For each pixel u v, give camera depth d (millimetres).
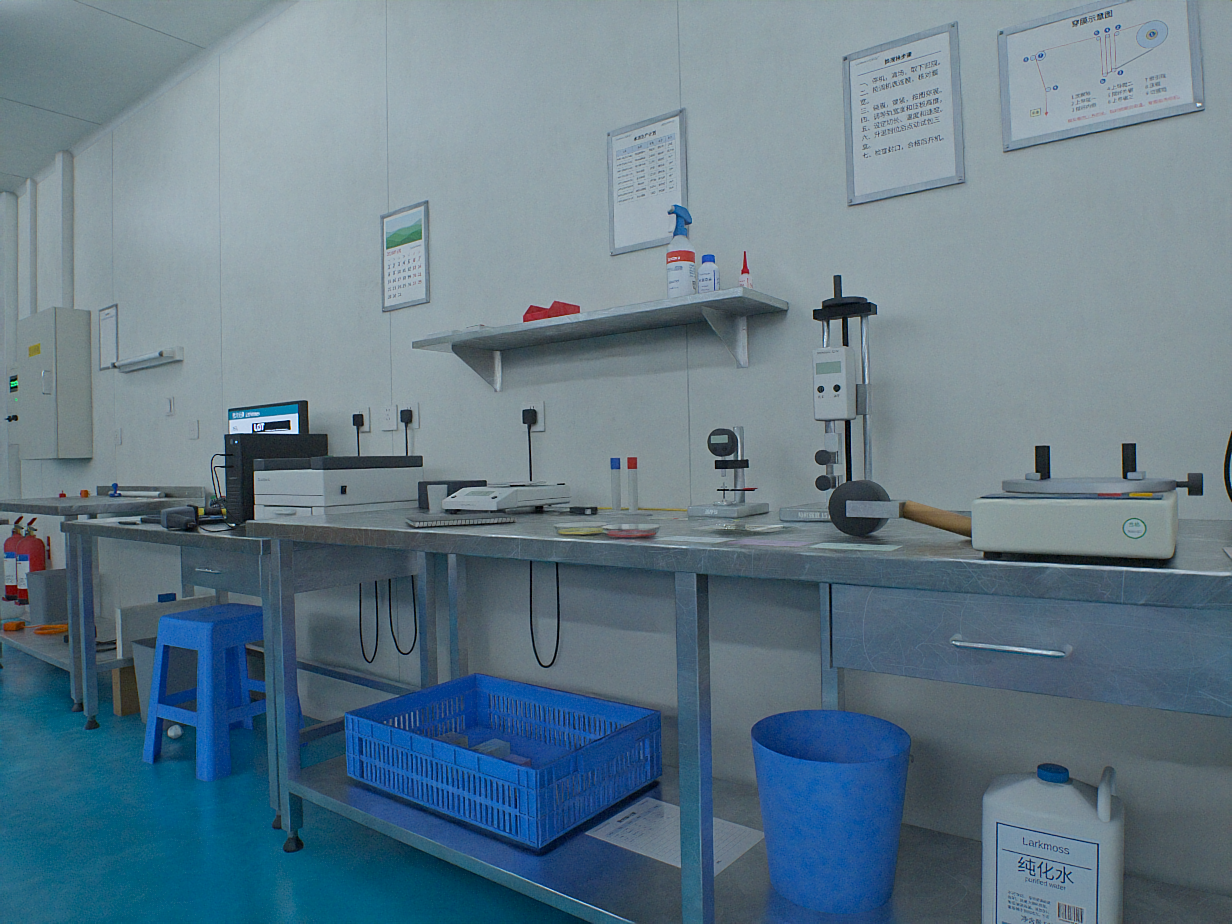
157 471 3723
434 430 2510
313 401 2915
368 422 2702
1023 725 1500
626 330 2013
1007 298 1507
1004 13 1496
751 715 1853
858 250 1682
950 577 917
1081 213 1427
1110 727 1411
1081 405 1434
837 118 1703
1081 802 1097
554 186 2193
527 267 2258
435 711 2073
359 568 2240
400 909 1617
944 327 1579
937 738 1598
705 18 1895
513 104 2283
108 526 2500
